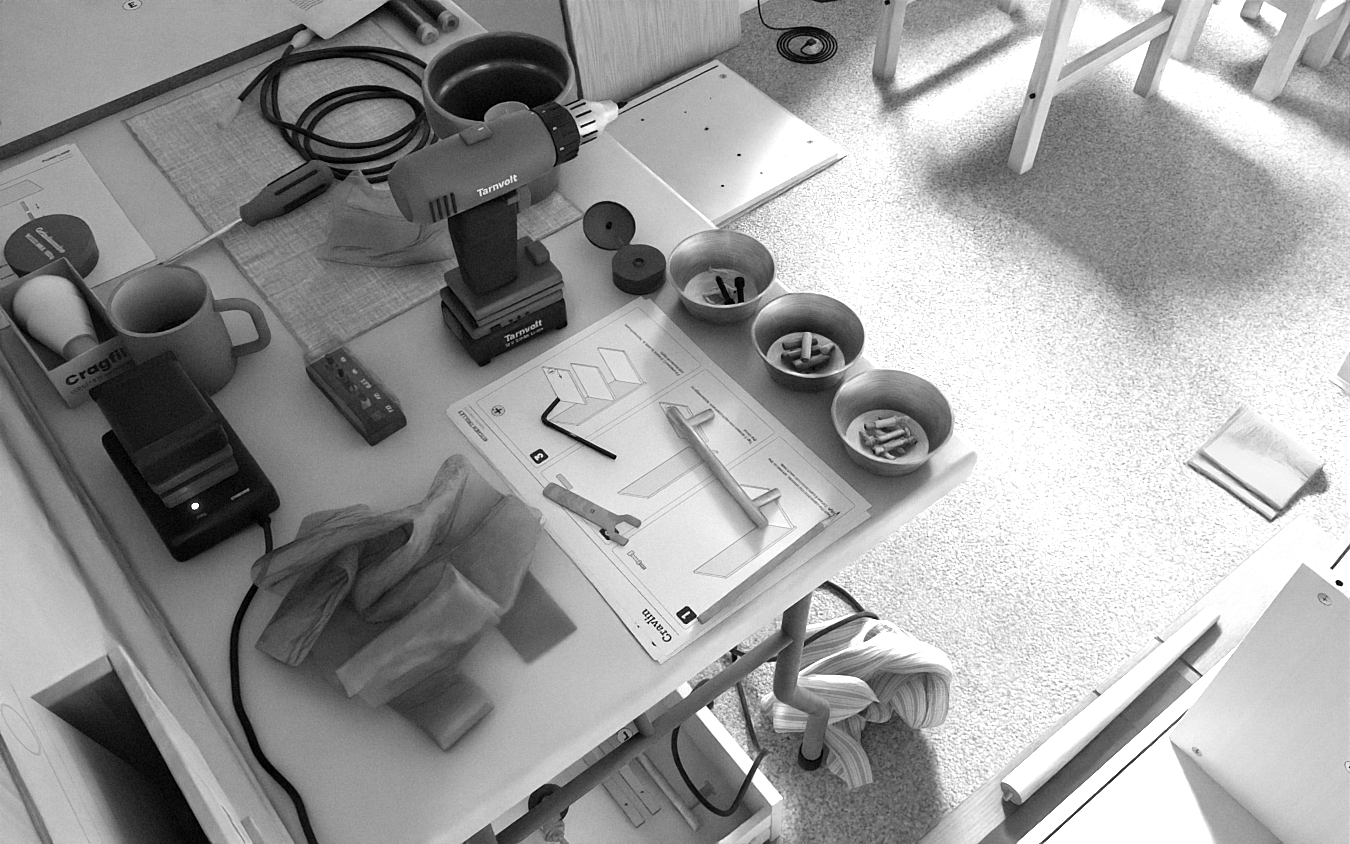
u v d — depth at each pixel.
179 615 0.936
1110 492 1.862
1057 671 1.681
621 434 1.036
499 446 1.030
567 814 1.551
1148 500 1.852
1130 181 2.289
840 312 1.080
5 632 0.438
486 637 0.922
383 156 1.253
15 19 1.384
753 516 0.975
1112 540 1.809
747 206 2.245
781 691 1.320
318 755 0.867
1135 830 1.525
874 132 2.381
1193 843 1.515
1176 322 2.073
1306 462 1.862
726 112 2.391
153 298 1.055
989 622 1.728
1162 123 2.391
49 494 1.136
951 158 2.333
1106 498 1.855
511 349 1.098
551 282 1.067
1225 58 2.516
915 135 2.375
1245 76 2.479
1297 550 1.790
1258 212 2.236
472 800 0.846
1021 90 2.457
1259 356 2.025
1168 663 1.659
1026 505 1.848
